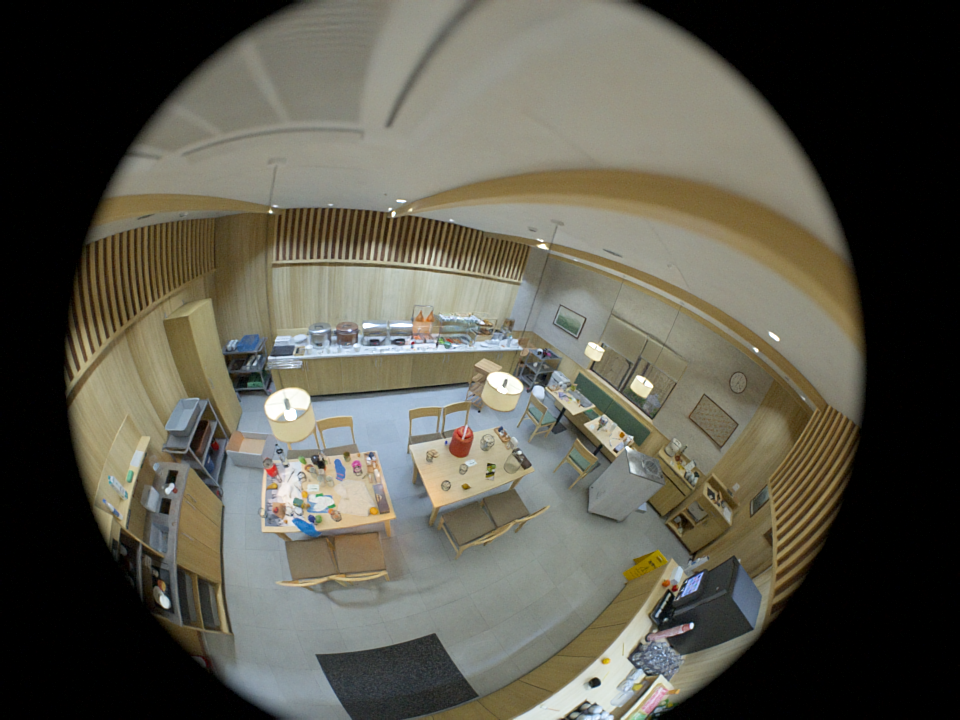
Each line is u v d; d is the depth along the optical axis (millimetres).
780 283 175
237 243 1981
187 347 1269
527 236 2683
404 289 3807
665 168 222
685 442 2542
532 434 3635
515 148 427
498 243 4022
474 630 1172
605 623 944
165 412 946
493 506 2138
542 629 1169
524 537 2214
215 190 514
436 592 1504
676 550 1787
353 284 3345
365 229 2943
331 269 3039
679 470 2347
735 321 904
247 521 1360
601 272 3594
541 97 188
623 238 933
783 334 340
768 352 641
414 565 1722
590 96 142
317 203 1949
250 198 1027
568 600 1463
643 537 2134
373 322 3510
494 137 390
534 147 392
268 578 980
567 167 445
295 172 674
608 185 373
